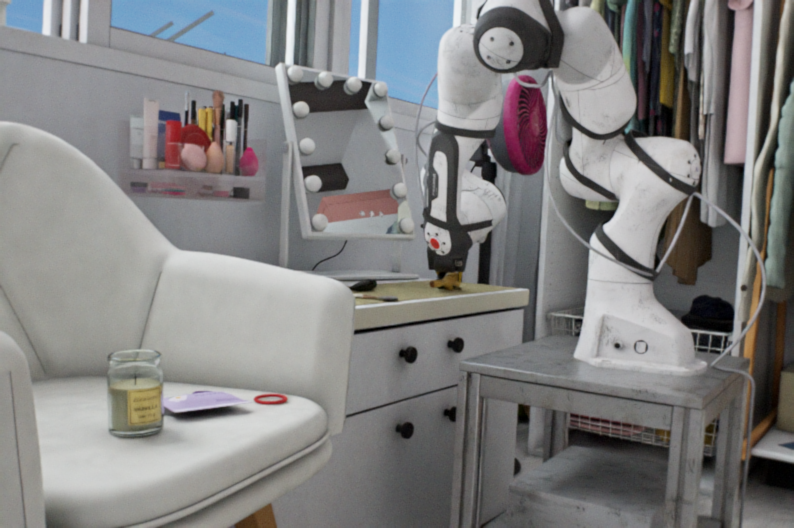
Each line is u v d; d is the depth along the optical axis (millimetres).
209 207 1725
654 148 1239
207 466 663
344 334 965
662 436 2093
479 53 1162
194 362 1016
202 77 1674
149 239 1079
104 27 1488
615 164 1280
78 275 1064
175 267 1046
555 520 1257
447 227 1388
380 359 1350
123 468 634
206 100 1694
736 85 2014
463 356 1583
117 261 1071
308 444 817
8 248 1010
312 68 1984
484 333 1648
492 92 1281
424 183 1426
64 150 1083
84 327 1061
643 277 1284
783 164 1685
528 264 2819
